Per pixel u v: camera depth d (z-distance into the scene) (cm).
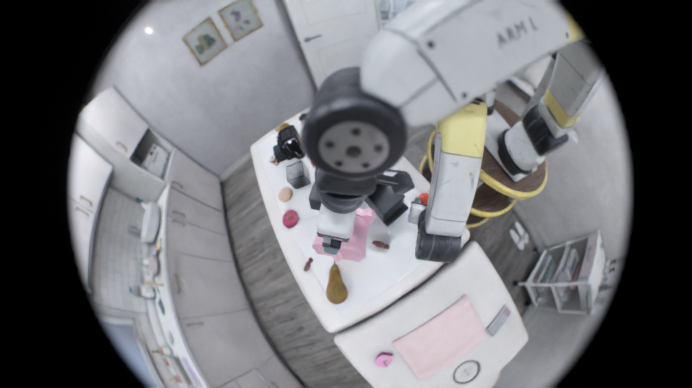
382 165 11.3
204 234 106.0
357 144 9.5
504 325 27.5
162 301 37.0
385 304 44.6
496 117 39.6
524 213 90.9
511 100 61.3
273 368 65.9
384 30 6.0
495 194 54.5
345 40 114.6
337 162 10.9
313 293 49.4
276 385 49.7
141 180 55.4
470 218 73.8
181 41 37.1
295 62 127.6
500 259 91.2
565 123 8.8
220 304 77.2
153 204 59.4
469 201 18.2
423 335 35.7
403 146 9.6
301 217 62.2
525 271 77.0
